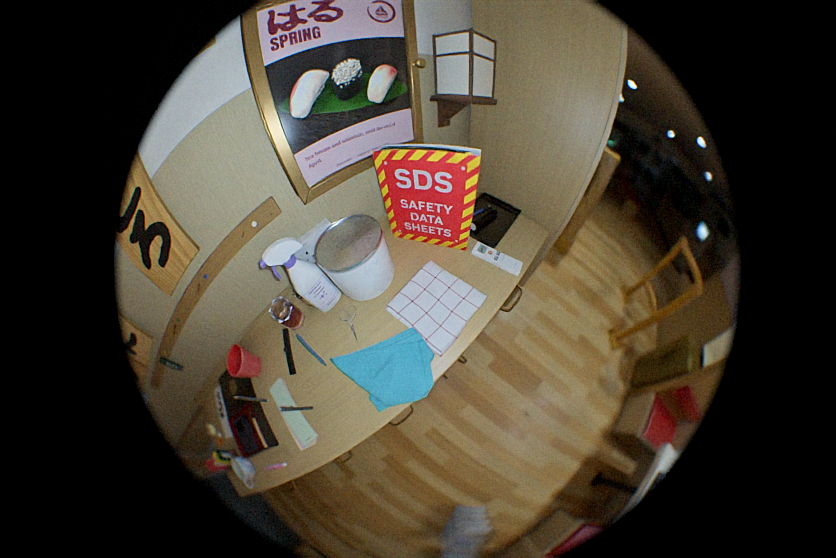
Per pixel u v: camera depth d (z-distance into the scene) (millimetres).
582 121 268
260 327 401
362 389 345
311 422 278
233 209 222
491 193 753
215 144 108
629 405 526
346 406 317
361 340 416
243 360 274
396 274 526
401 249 580
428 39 225
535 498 354
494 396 969
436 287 491
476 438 803
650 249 1600
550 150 424
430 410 949
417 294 478
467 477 615
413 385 339
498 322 1279
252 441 173
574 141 336
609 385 780
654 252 1553
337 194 435
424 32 198
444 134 560
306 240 407
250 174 218
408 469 678
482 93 340
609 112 176
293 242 299
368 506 422
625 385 708
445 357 388
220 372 272
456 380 1062
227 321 300
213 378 239
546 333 1180
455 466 683
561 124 330
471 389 1016
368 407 320
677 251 458
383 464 695
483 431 828
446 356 389
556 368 1007
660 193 2498
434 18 157
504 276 503
